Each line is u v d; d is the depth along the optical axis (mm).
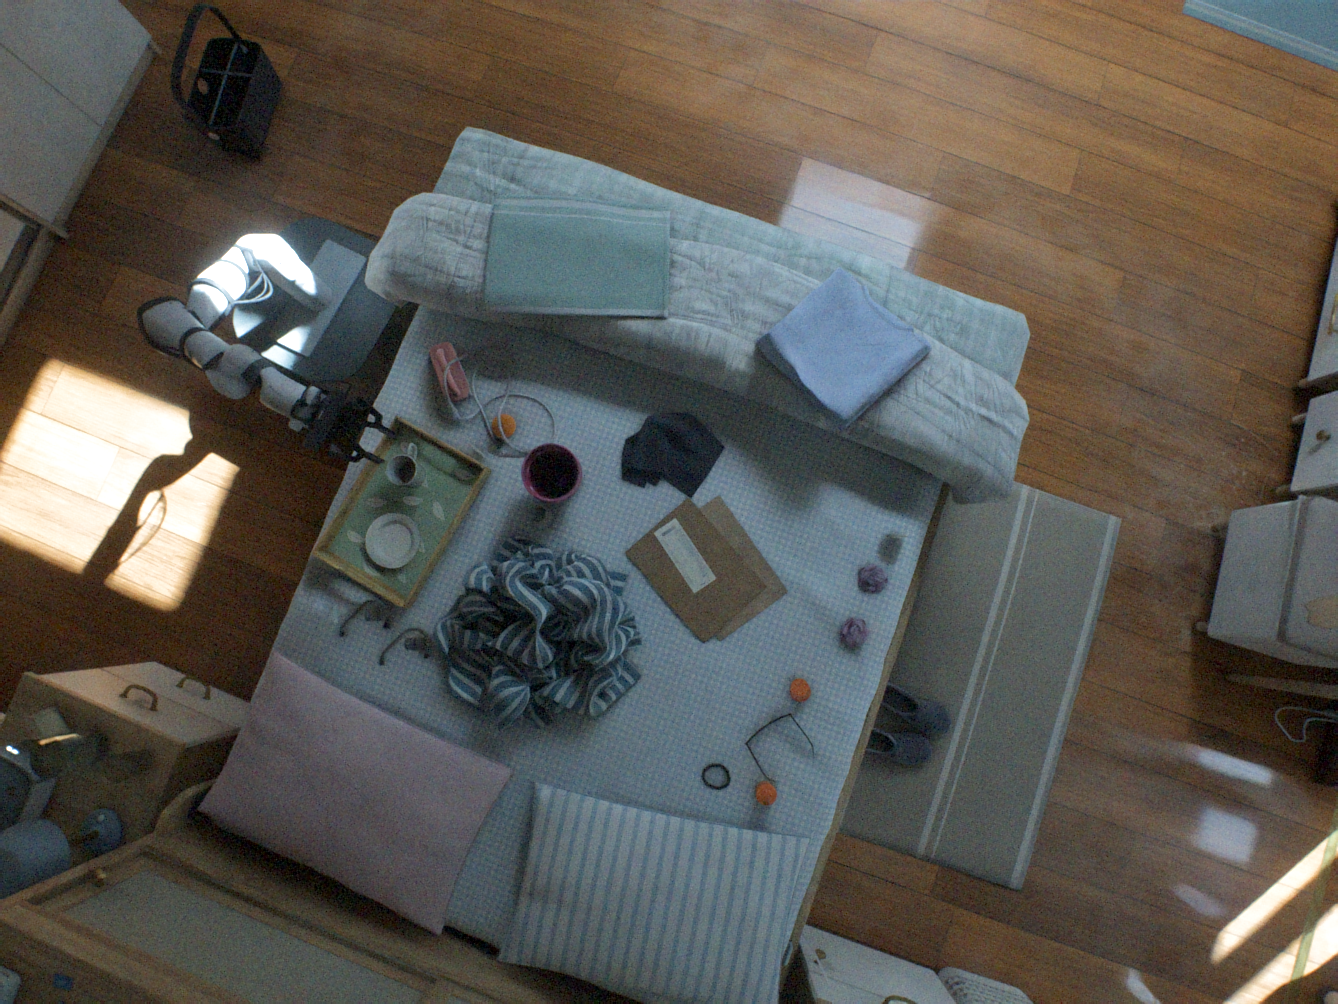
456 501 1782
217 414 2372
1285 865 2161
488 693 1644
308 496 2333
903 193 2468
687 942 1533
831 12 2567
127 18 2367
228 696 2135
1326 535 1854
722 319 1710
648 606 1758
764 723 1717
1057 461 2339
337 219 2464
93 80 2337
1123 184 2472
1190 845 2172
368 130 2510
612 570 1762
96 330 2415
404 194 2475
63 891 1353
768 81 2528
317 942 1517
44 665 2261
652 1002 1641
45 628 2277
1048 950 2134
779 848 1600
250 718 1633
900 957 2134
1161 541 2302
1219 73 2534
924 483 1797
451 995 1493
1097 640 2260
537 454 1709
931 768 2203
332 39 2563
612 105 2517
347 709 1630
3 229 2246
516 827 1688
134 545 2313
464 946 1678
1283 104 2517
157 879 1512
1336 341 2184
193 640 2271
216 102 2325
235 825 1599
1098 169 2480
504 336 1848
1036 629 2258
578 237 1742
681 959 1528
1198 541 2301
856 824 2181
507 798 1697
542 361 1839
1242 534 2119
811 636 1746
